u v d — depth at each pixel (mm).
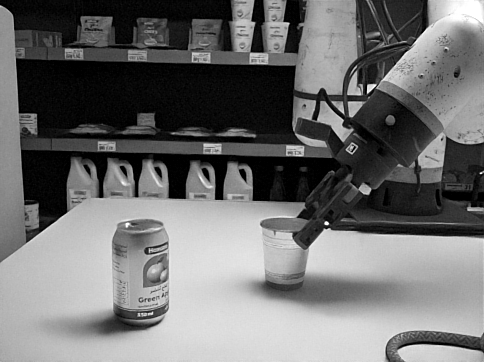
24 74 2187
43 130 2142
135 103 2204
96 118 2219
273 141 1952
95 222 1043
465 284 765
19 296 684
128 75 2182
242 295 705
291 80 2177
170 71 2176
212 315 643
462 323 638
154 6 2126
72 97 2203
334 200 656
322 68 1004
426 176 1043
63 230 983
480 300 709
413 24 3970
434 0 845
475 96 682
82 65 2175
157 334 592
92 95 2200
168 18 2135
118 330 599
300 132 691
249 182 1921
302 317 644
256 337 591
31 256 837
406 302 696
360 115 690
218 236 970
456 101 659
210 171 1920
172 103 2202
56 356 540
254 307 669
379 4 3945
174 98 2198
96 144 1858
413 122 658
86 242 915
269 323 626
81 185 1908
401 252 904
